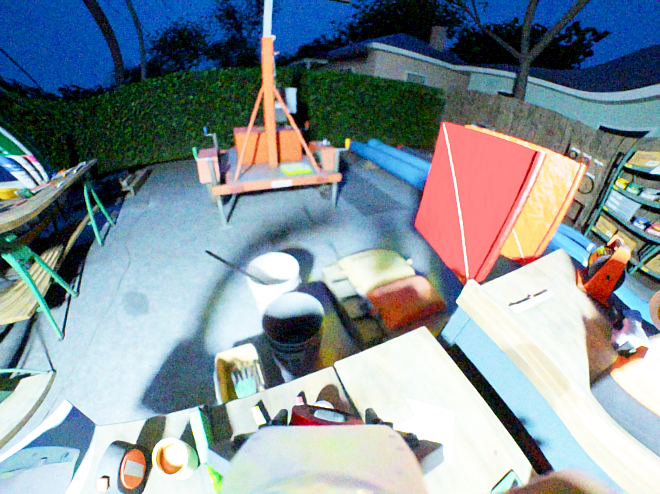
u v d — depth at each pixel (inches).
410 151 171.79
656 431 9.33
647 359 9.60
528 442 25.71
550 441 13.62
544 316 19.36
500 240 21.18
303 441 4.46
